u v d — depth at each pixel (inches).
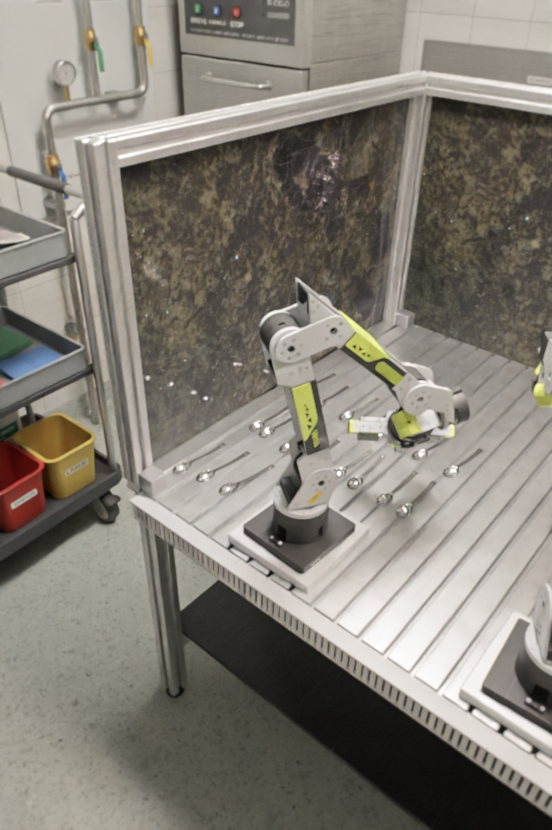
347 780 60.25
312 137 52.40
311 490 42.15
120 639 71.95
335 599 42.05
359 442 55.75
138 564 80.71
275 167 50.42
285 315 36.54
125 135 37.68
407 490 50.68
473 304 67.38
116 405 46.88
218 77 86.98
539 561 45.05
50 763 60.85
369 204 62.62
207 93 89.28
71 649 70.78
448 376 64.39
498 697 35.60
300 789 59.50
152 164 41.48
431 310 70.94
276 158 50.11
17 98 77.49
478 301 66.87
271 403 59.91
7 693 66.43
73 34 79.93
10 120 77.82
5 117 77.22
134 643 71.58
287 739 63.27
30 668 68.79
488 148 59.65
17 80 76.69
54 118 82.11
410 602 41.98
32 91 78.60
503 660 37.18
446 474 52.21
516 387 63.05
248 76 84.01
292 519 42.89
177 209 44.50
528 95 54.13
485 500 49.96
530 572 44.23
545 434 56.99
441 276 68.39
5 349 76.86
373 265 67.65
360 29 84.81
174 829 56.53
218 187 46.64
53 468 77.33
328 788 59.63
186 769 60.72
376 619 41.43
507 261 63.08
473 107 58.94
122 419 47.39
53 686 67.19
